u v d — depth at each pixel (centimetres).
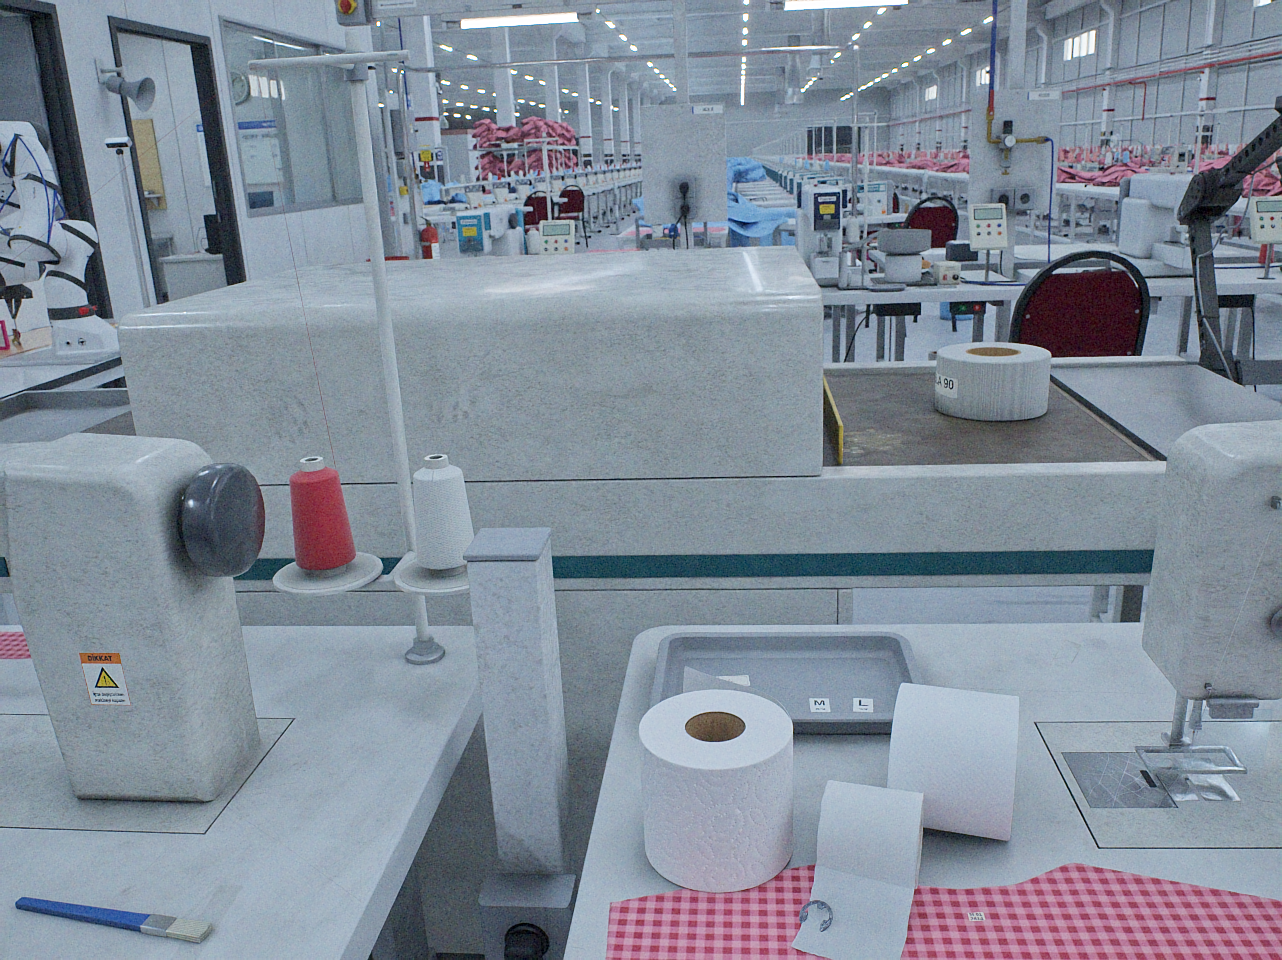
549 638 87.6
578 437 127.8
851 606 131.8
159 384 130.2
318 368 127.8
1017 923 67.6
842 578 130.7
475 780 144.6
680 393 125.0
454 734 95.3
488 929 90.1
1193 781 81.8
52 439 174.4
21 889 75.1
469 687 102.4
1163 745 87.0
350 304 127.8
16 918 72.0
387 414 128.9
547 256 180.2
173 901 73.4
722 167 409.5
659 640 110.6
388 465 131.0
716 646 105.7
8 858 78.6
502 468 129.9
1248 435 73.3
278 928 70.4
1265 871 71.3
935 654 104.8
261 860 77.6
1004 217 373.0
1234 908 67.8
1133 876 71.3
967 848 75.5
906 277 385.0
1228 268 397.1
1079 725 90.7
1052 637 107.2
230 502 79.9
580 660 137.3
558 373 125.5
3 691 105.2
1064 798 80.7
